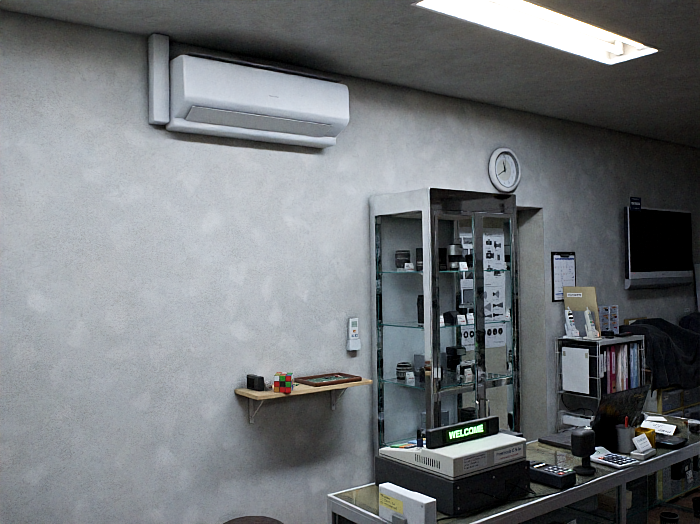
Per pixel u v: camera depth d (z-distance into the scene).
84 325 2.520
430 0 2.449
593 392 3.972
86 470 2.509
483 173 3.864
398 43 2.835
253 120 2.799
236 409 2.891
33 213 2.421
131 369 2.623
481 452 1.891
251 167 2.964
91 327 2.535
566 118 4.303
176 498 2.718
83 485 2.500
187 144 2.787
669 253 4.914
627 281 4.613
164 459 2.693
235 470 2.880
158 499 2.673
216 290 2.850
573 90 3.622
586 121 4.397
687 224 5.090
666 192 5.105
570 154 4.373
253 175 2.969
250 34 2.694
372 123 3.382
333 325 3.208
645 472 2.277
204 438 2.799
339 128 3.053
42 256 2.436
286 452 3.035
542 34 2.841
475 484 1.864
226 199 2.888
